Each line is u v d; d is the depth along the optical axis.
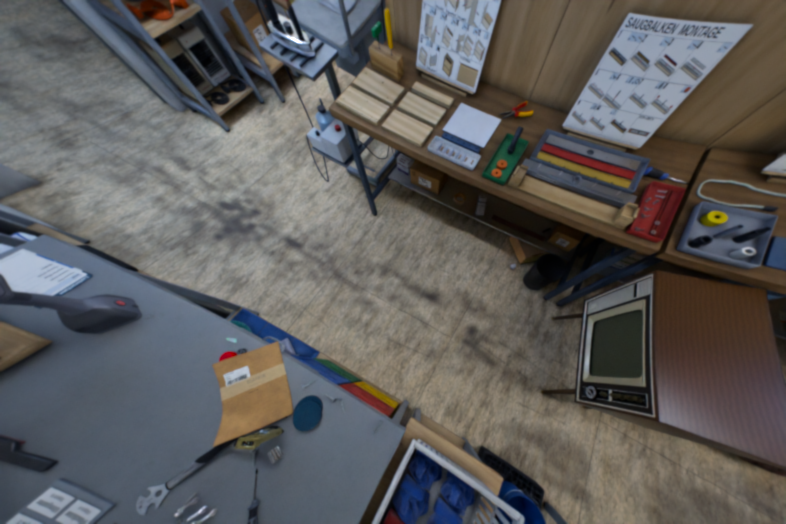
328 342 1.735
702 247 1.067
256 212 2.095
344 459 0.747
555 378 1.693
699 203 1.146
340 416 0.786
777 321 1.647
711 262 1.048
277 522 0.702
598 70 1.149
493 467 1.428
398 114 1.295
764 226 1.095
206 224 2.035
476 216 1.893
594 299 1.404
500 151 1.246
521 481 1.410
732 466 1.574
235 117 2.426
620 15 1.084
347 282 1.902
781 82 1.090
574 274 1.979
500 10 1.207
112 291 0.911
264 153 2.310
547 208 1.137
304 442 0.761
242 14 2.279
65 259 0.944
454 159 1.201
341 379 1.195
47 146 2.183
